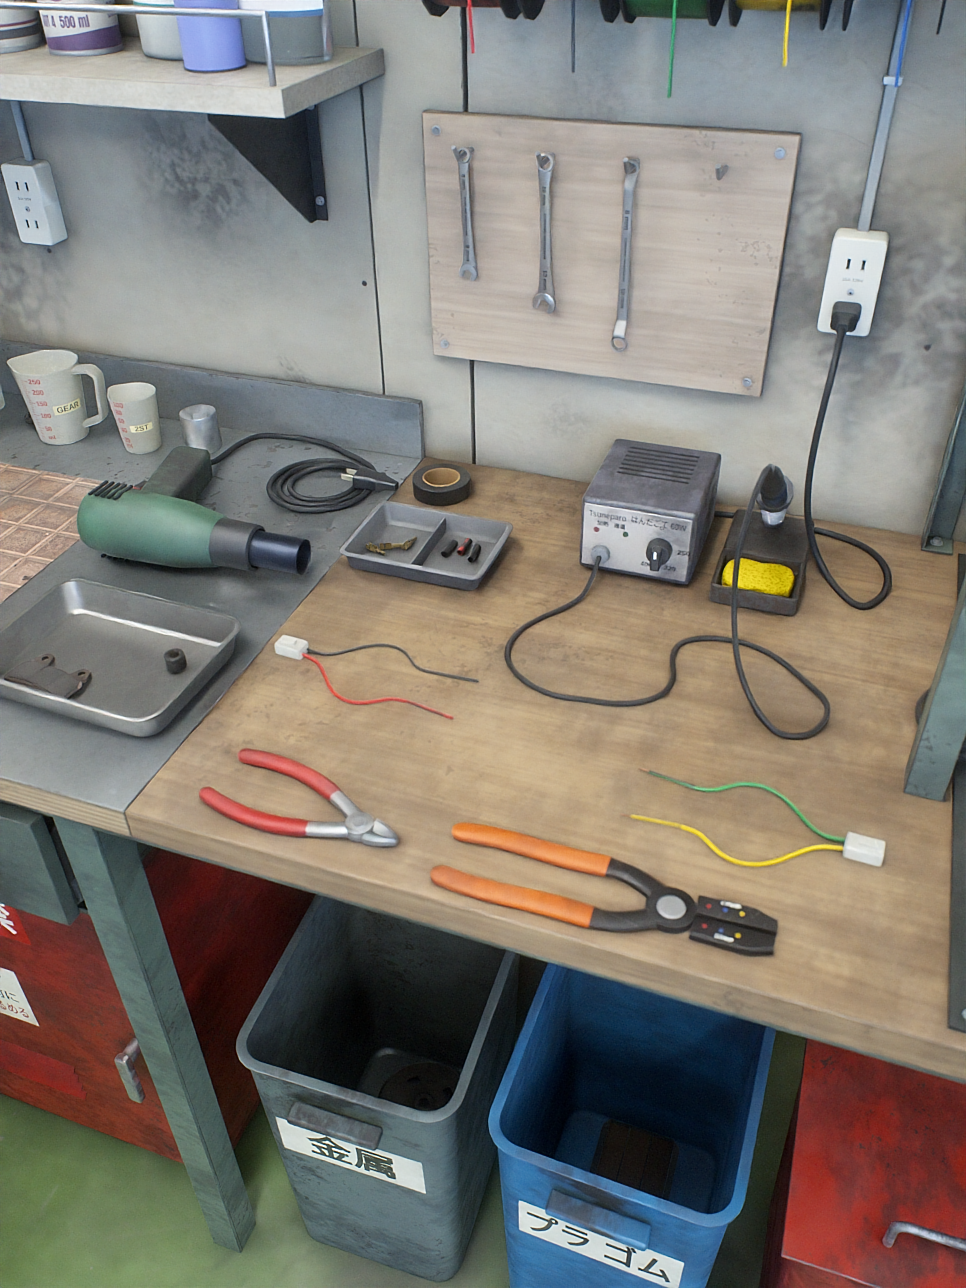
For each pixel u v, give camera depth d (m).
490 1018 1.132
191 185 1.152
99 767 0.842
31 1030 1.326
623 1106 1.425
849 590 1.017
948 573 1.037
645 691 0.904
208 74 0.903
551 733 0.865
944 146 0.891
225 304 1.225
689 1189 1.375
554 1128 1.373
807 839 0.771
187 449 1.172
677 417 1.115
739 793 0.808
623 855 0.762
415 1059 1.525
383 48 0.997
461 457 1.233
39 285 1.301
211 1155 1.214
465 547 1.071
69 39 0.974
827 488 1.104
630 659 0.939
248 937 1.343
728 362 1.044
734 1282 1.320
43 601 0.976
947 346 0.983
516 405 1.172
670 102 0.943
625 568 1.026
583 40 0.938
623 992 1.288
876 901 0.726
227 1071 1.363
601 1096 1.430
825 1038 0.676
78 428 1.281
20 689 0.874
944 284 0.953
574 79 0.959
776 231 0.959
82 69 0.931
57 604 0.991
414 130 1.032
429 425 1.222
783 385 1.057
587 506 1.000
